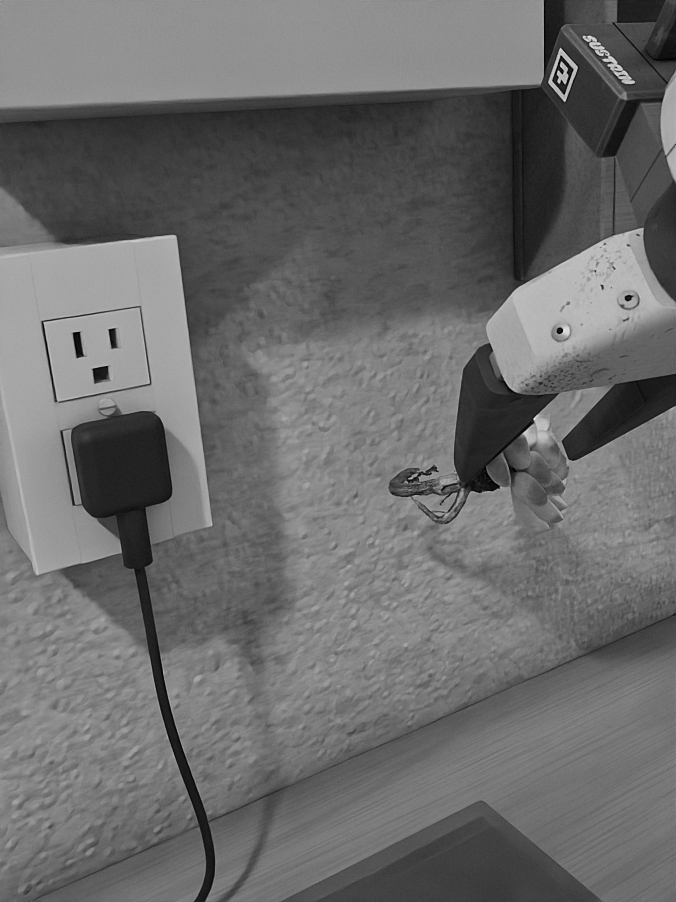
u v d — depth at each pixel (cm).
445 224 45.2
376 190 42.8
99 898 41.7
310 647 47.0
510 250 47.7
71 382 32.4
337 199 41.9
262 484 43.3
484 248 46.8
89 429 31.8
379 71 33.3
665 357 29.6
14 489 34.0
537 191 45.2
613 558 57.7
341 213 42.1
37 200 35.2
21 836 41.1
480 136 45.1
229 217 39.4
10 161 34.4
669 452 58.1
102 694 41.5
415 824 44.7
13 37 26.9
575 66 29.5
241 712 45.7
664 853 41.8
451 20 34.4
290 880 41.9
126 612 41.2
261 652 45.5
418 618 50.4
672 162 22.9
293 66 31.6
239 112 38.5
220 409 41.3
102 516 32.6
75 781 41.9
